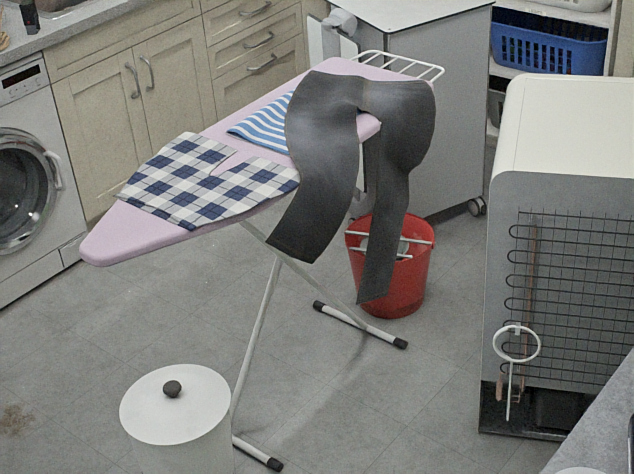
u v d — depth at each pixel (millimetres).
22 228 3168
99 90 3284
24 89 3019
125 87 3366
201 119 3754
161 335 3088
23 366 3004
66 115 3194
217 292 3263
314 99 2499
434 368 2868
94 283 3357
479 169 3441
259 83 3970
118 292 3302
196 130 3751
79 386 2907
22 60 2980
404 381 2829
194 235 2045
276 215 3653
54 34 3000
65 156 3248
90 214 3429
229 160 2274
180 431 2292
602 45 3488
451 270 3279
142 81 3422
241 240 3524
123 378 2924
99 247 1995
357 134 2339
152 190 2170
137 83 3346
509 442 2598
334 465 2571
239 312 3162
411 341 2979
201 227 2045
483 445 2595
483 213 3513
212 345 3028
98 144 3361
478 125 3326
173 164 2268
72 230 3385
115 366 2974
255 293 3244
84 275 3402
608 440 1411
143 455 2353
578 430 1432
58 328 3155
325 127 2359
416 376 2844
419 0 3107
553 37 3549
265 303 2619
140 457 2380
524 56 3695
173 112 3614
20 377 2961
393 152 2486
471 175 3434
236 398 2654
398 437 2641
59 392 2891
